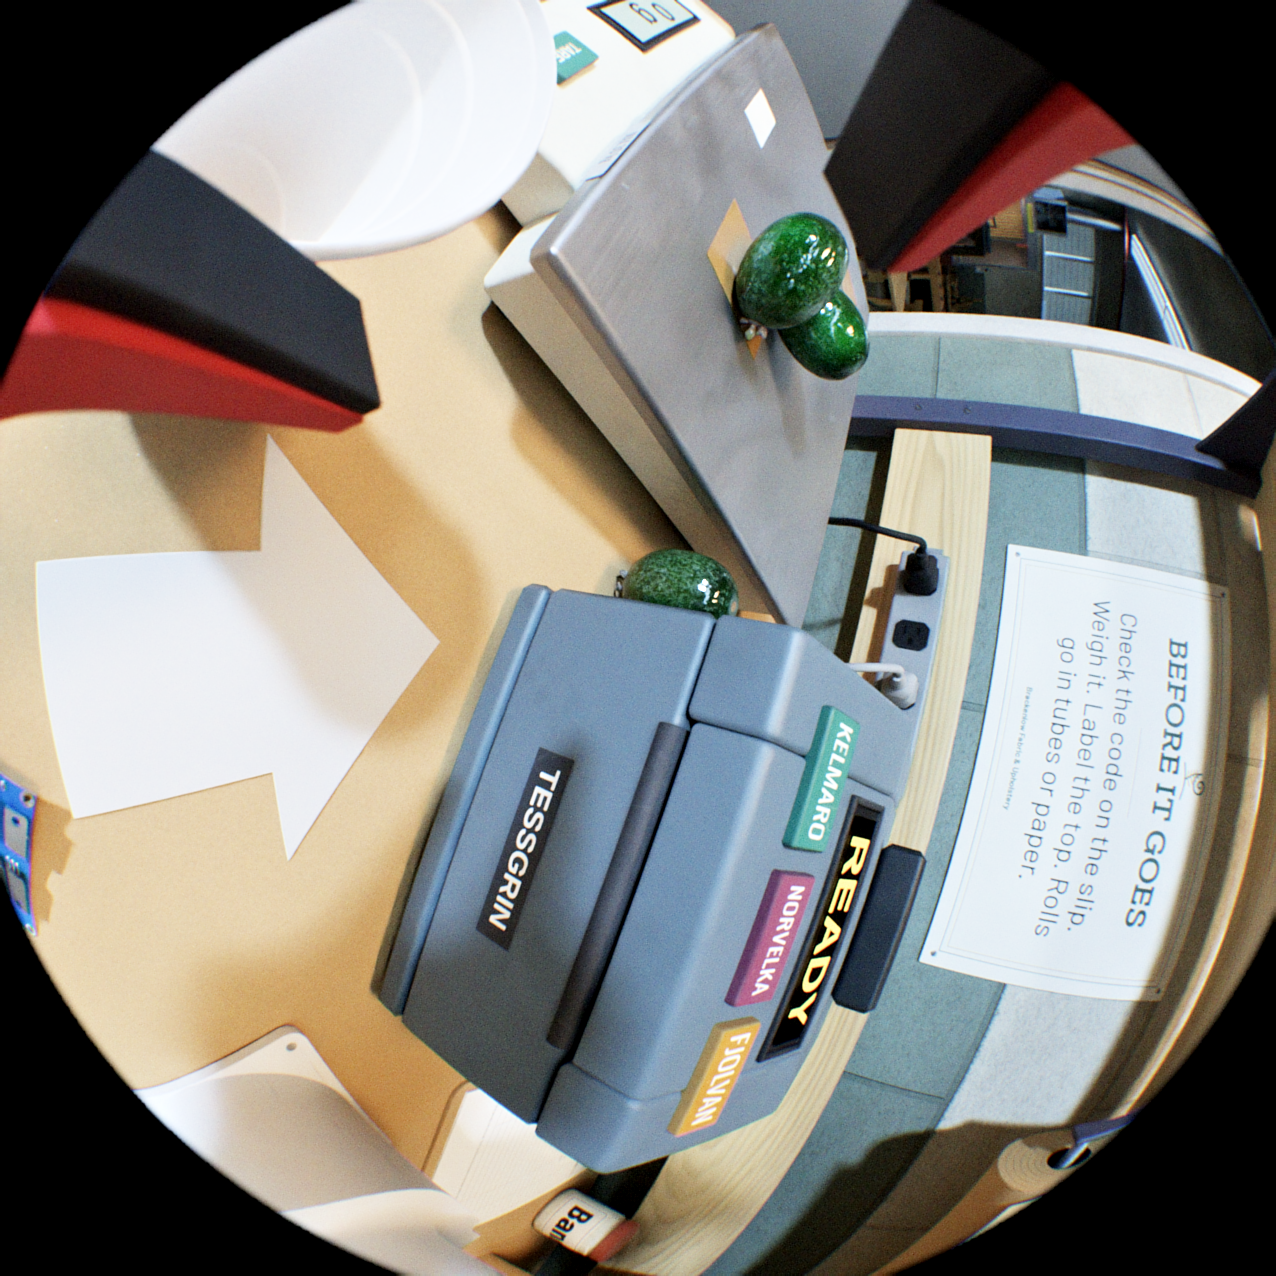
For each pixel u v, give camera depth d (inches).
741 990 5.62
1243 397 15.79
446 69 2.24
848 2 21.71
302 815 6.02
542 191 6.12
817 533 15.37
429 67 2.24
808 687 6.35
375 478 6.36
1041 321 23.52
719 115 7.23
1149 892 13.49
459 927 6.74
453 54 2.13
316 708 6.09
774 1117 15.21
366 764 6.90
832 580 24.71
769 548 12.05
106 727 3.79
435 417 6.93
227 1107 3.75
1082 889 15.08
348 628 6.34
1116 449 18.05
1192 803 13.70
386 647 6.89
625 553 11.44
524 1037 5.72
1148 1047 10.04
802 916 6.32
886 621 20.92
